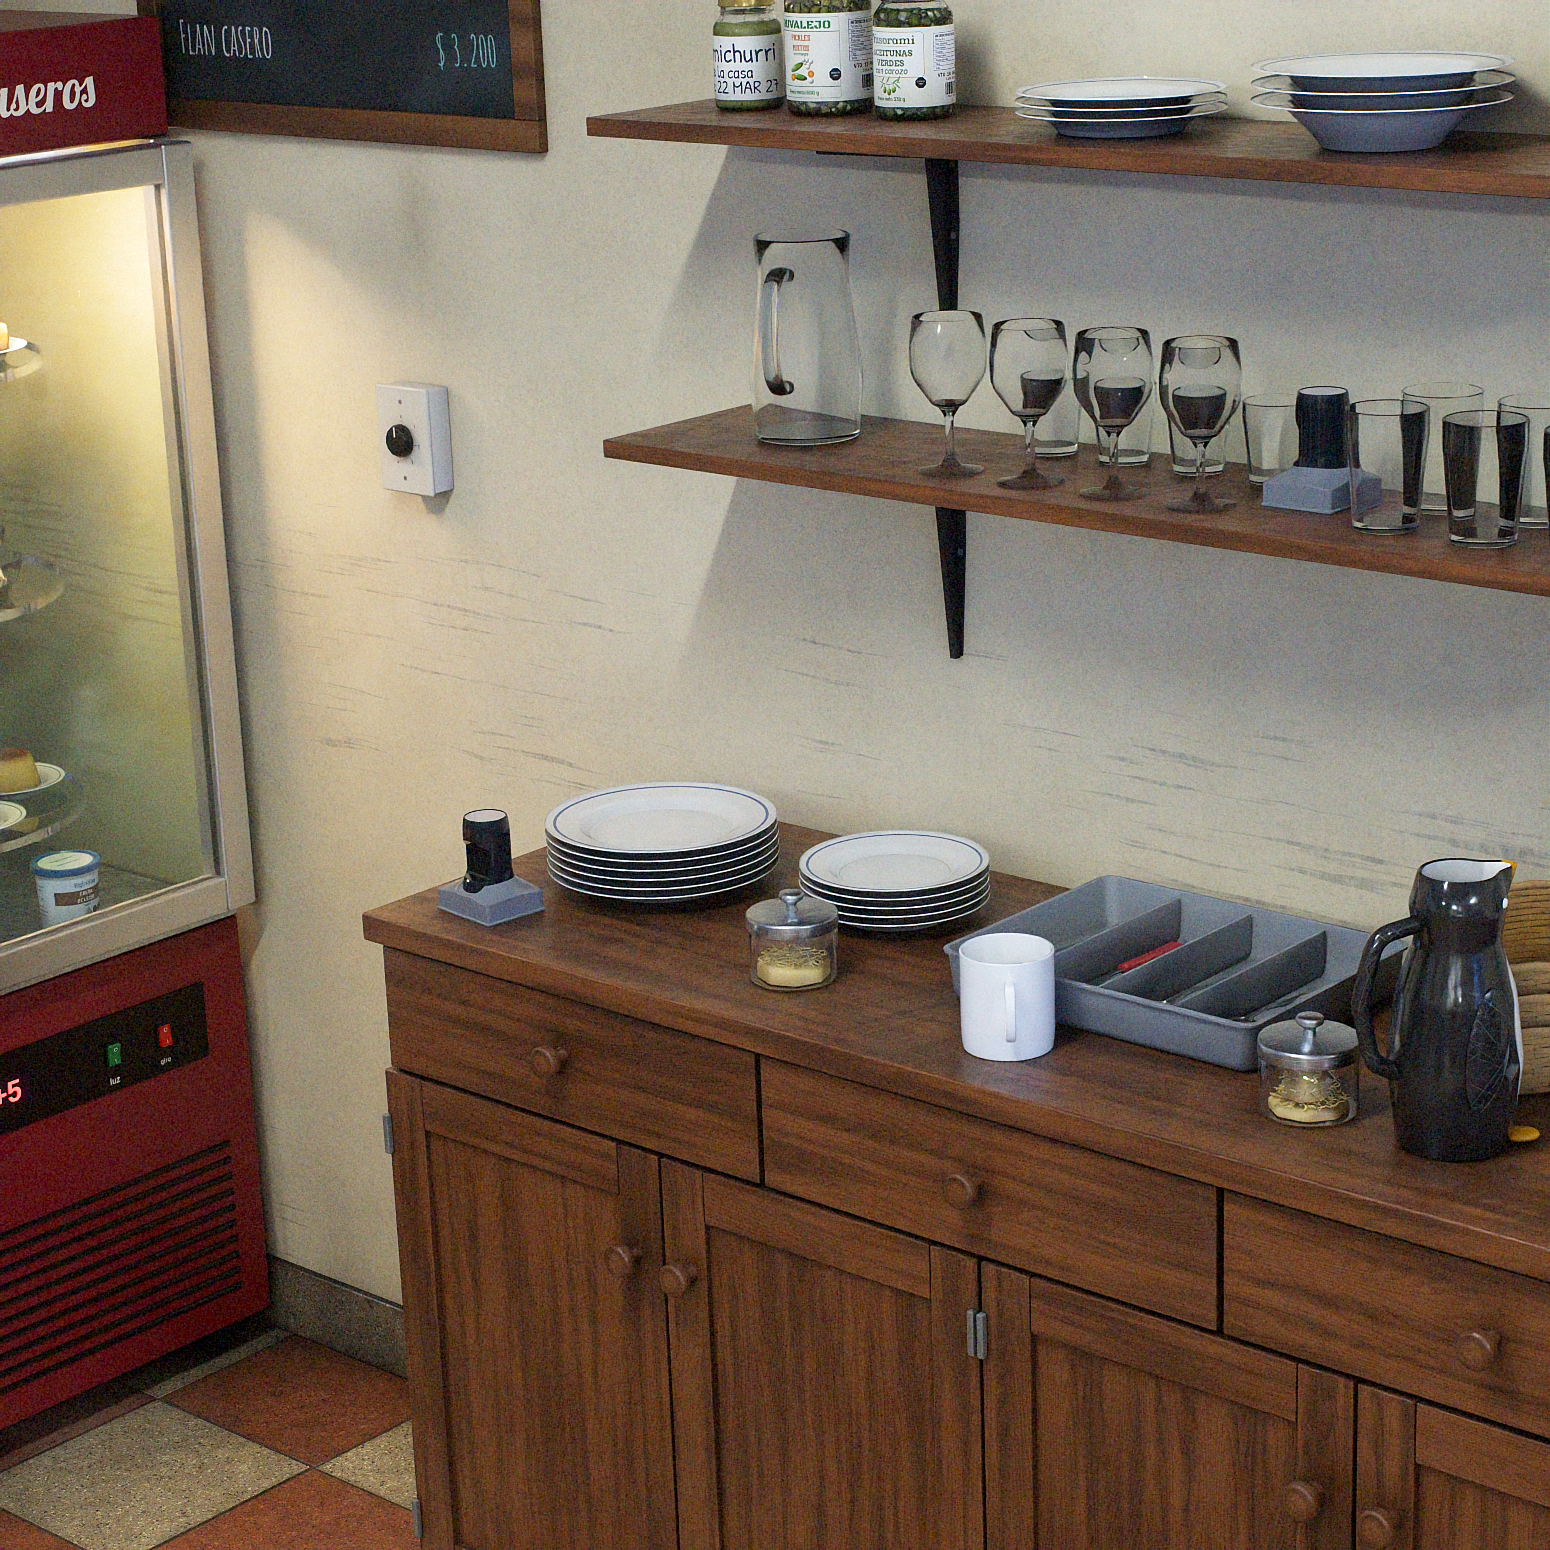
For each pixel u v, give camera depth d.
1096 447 3.343
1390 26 3.036
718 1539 3.396
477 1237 3.541
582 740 3.950
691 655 3.800
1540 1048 2.914
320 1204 4.498
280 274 4.102
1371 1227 2.759
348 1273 4.494
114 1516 4.133
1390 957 3.141
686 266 3.664
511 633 3.986
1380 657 3.203
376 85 3.902
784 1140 3.195
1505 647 3.112
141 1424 4.359
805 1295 3.237
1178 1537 2.998
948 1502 3.167
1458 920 2.758
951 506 3.188
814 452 3.370
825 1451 3.271
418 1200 3.580
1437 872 2.818
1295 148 2.931
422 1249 3.596
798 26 3.284
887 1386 3.194
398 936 3.484
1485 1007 2.769
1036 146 3.024
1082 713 3.454
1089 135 3.054
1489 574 2.826
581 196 3.741
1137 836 3.446
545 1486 3.567
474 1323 3.579
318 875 4.333
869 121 3.249
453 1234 3.566
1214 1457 2.948
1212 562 3.303
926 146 3.105
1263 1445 2.909
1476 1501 2.774
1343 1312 2.809
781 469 3.317
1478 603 3.119
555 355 3.827
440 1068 3.503
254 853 4.409
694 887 3.506
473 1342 3.588
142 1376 4.487
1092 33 3.247
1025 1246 3.025
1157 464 3.257
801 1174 3.191
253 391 4.187
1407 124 2.851
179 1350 4.556
